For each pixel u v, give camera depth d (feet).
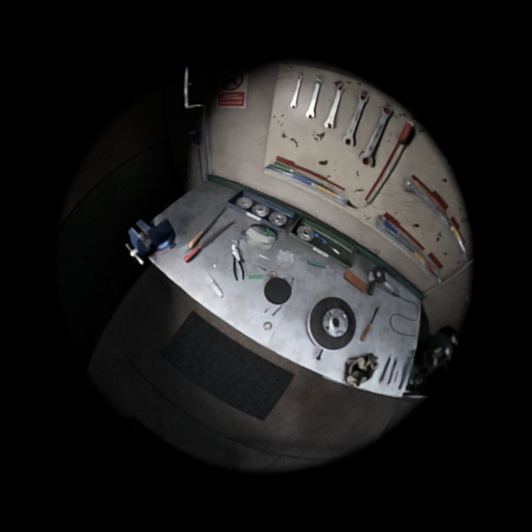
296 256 2.687
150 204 4.013
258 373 3.970
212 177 3.461
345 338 1.915
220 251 2.575
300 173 2.433
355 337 2.057
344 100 1.041
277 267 2.540
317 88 1.044
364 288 2.423
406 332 2.099
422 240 1.787
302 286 2.420
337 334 1.888
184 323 4.446
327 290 2.427
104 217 2.602
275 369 4.075
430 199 1.251
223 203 3.174
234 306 2.156
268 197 3.141
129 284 4.545
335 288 2.459
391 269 2.604
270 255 2.639
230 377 3.810
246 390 3.645
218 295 2.185
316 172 2.258
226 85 1.423
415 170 1.167
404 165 1.252
